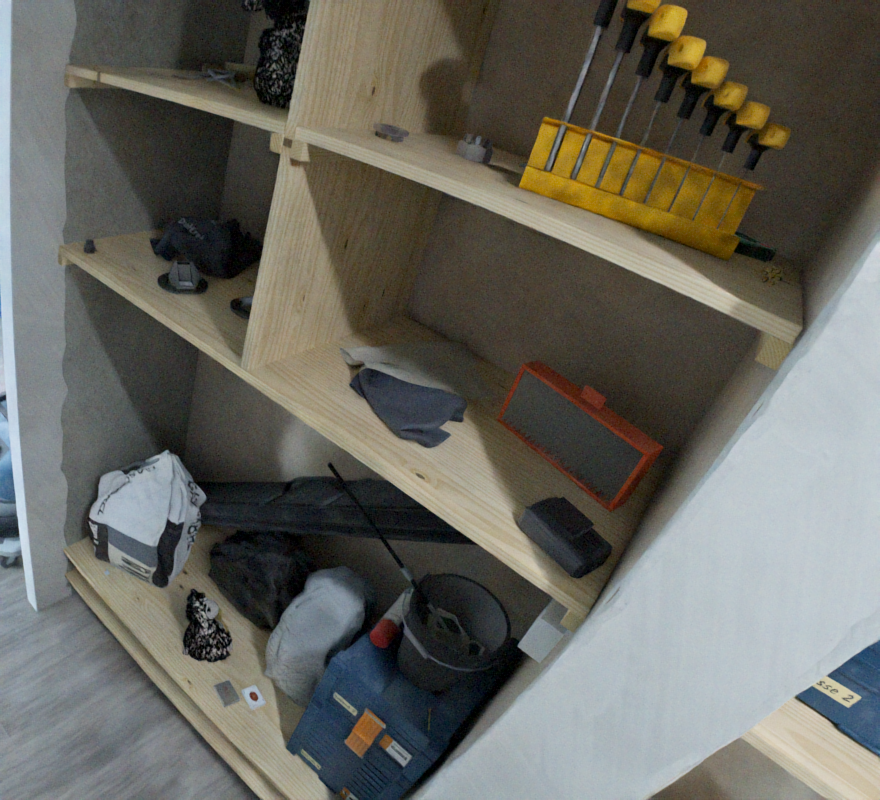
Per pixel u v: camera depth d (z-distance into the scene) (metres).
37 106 1.115
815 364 0.399
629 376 0.990
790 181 0.728
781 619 0.462
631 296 0.947
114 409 1.761
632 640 0.578
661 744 0.580
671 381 0.938
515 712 0.722
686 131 0.805
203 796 1.584
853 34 0.624
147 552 1.740
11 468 1.885
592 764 0.654
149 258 1.339
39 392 1.526
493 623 1.153
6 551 2.049
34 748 1.616
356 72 0.789
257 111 0.831
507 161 0.896
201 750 1.701
